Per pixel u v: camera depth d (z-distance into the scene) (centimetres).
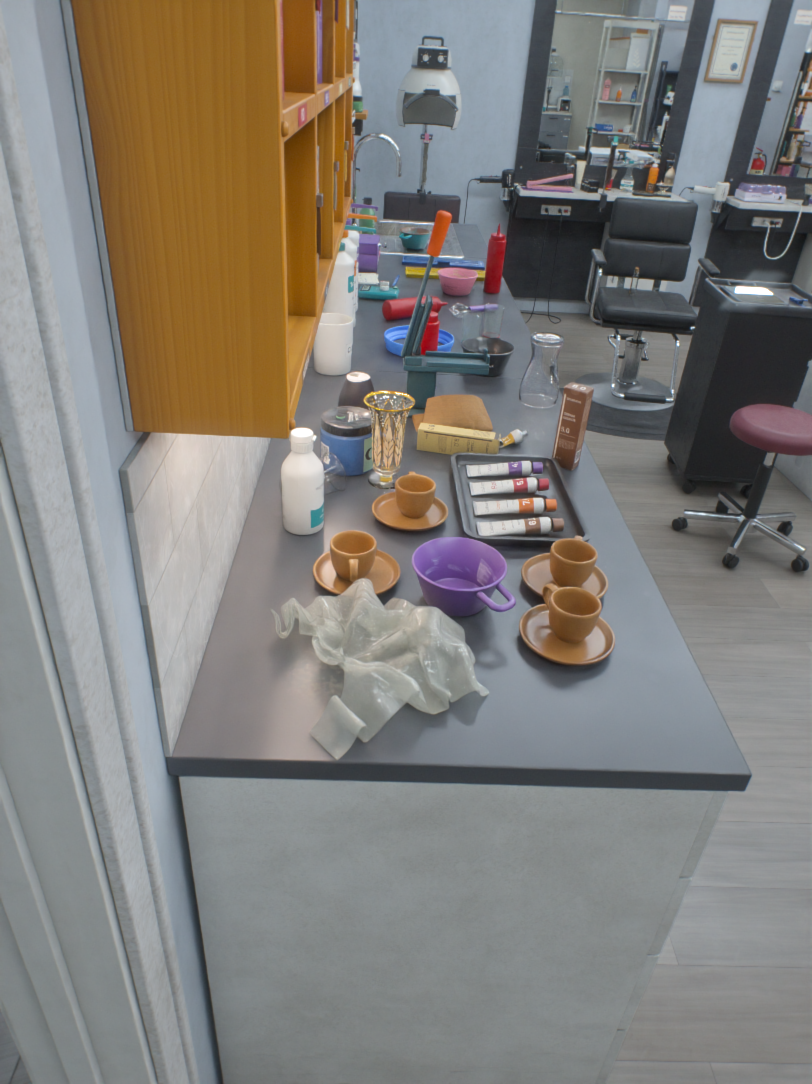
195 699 88.1
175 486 77.7
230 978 104.1
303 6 72.2
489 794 84.6
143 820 67.8
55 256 49.0
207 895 93.9
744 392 310.3
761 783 201.3
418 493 119.8
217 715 86.2
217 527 99.7
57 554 47.7
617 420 401.4
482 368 156.1
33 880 61.0
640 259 422.5
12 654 49.3
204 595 93.5
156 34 49.1
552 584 101.3
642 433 388.8
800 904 172.5
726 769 83.8
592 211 518.5
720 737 87.8
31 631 48.4
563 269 555.3
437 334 164.7
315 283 85.9
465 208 522.7
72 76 50.3
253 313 58.7
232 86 50.7
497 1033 113.2
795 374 305.2
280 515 123.8
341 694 90.1
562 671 95.8
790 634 256.1
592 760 83.8
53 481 46.7
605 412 409.8
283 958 101.7
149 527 69.2
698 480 349.4
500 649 98.7
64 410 47.0
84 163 53.2
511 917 97.4
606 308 395.6
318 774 82.4
